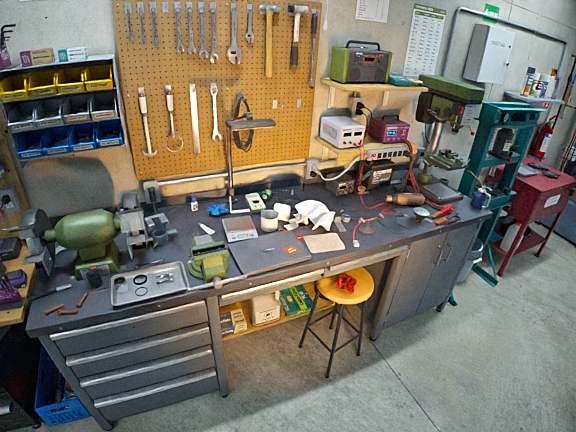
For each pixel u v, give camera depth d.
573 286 2.651
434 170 2.516
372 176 1.974
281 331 2.172
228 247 1.423
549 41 2.349
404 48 1.831
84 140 1.274
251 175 1.854
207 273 1.161
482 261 2.936
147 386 1.422
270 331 2.167
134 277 1.232
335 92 1.801
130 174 1.557
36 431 1.418
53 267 1.246
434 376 1.908
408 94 2.021
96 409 1.365
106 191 1.545
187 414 1.637
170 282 1.234
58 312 1.038
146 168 1.553
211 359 1.506
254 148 1.748
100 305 1.106
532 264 2.923
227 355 1.983
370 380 1.883
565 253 3.105
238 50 1.422
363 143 1.840
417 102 2.086
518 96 2.298
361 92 1.871
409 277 1.881
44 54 1.013
